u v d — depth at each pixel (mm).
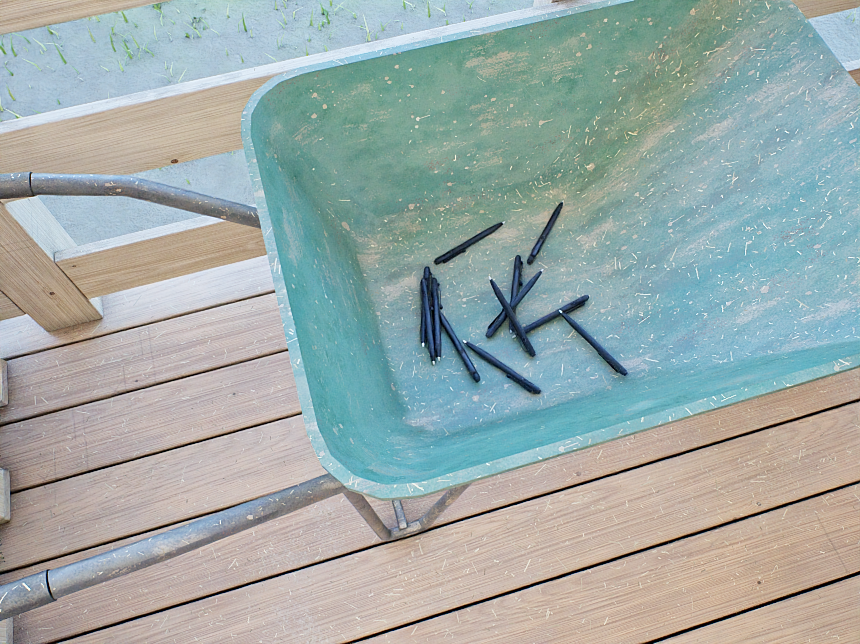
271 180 983
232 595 1280
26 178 1025
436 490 761
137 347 1508
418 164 1162
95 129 1108
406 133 1128
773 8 1098
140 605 1275
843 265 964
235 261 1499
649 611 1260
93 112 1082
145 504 1357
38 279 1371
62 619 1266
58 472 1387
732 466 1375
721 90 1117
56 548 1322
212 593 1290
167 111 1118
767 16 1100
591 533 1321
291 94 1047
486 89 1120
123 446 1410
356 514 1343
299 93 1051
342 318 995
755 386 808
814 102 1034
